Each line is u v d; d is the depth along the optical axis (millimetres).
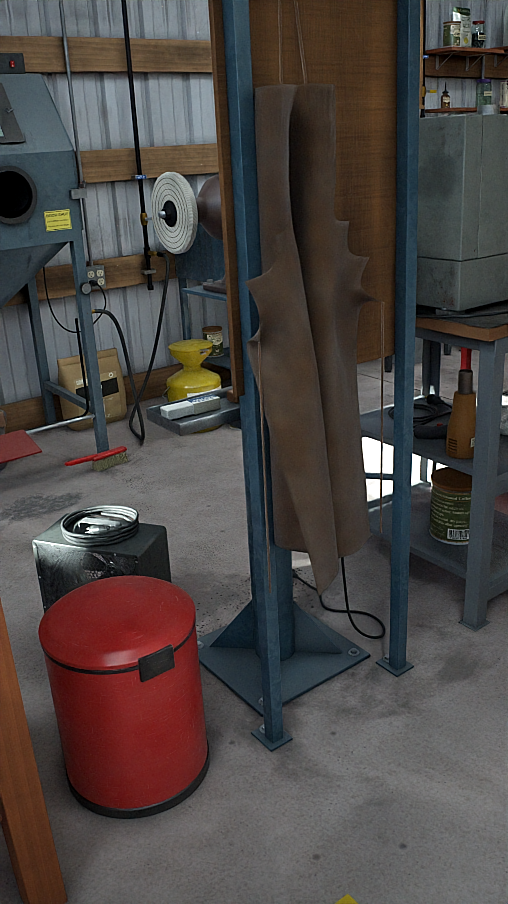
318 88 1168
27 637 2049
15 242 2729
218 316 4122
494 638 1940
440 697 1746
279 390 1230
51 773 1586
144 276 3752
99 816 1475
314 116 1182
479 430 1802
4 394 3527
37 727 1719
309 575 2274
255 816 1459
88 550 1874
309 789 1515
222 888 1314
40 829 1222
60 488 2959
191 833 1428
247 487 1739
